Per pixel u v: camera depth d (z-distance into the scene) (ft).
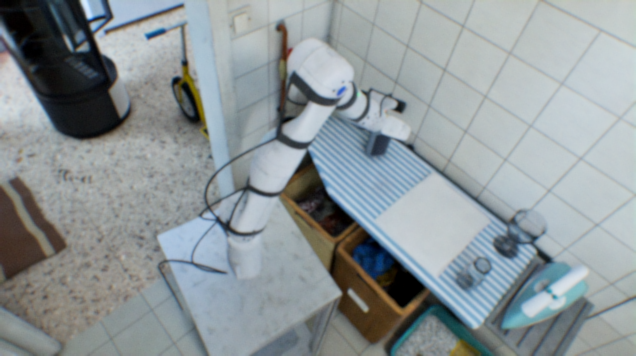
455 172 4.565
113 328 5.848
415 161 4.578
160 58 9.691
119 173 7.529
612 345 4.136
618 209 3.355
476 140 4.108
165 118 8.499
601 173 3.309
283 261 3.926
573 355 4.641
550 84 3.251
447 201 4.261
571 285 3.301
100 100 7.483
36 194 7.084
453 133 4.290
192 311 3.549
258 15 3.964
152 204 7.188
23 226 6.666
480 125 3.975
